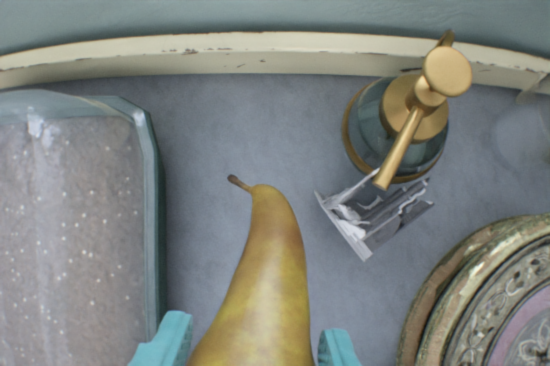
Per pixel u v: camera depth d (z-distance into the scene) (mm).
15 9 263
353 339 327
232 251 340
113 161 306
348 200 338
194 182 347
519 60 290
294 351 169
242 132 348
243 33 304
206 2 288
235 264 339
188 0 284
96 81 361
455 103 340
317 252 336
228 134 349
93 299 298
